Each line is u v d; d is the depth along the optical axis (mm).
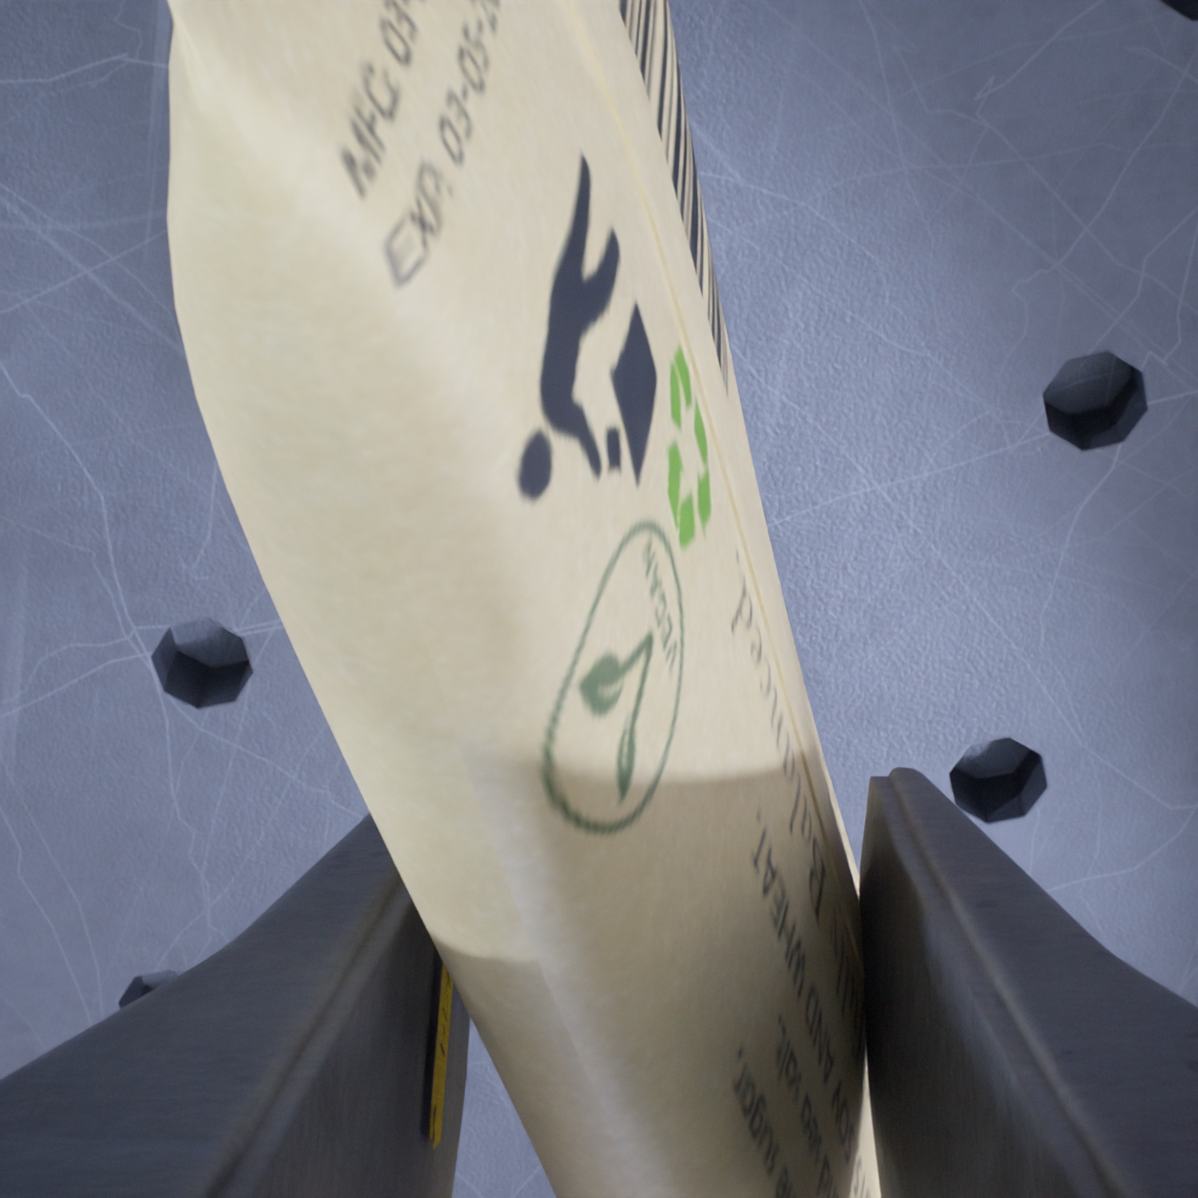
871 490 319
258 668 330
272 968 106
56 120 301
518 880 106
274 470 91
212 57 74
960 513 320
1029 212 304
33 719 334
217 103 75
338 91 81
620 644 104
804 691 145
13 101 300
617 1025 113
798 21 295
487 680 98
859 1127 143
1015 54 296
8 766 337
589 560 99
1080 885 343
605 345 99
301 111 78
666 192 114
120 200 305
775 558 323
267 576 98
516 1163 363
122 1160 84
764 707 125
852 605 326
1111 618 326
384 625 96
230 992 102
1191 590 324
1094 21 294
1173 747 334
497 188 90
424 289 85
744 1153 123
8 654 330
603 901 108
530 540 95
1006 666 329
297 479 91
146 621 328
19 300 310
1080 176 302
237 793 338
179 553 324
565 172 97
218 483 320
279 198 79
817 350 311
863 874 149
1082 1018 99
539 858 105
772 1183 126
